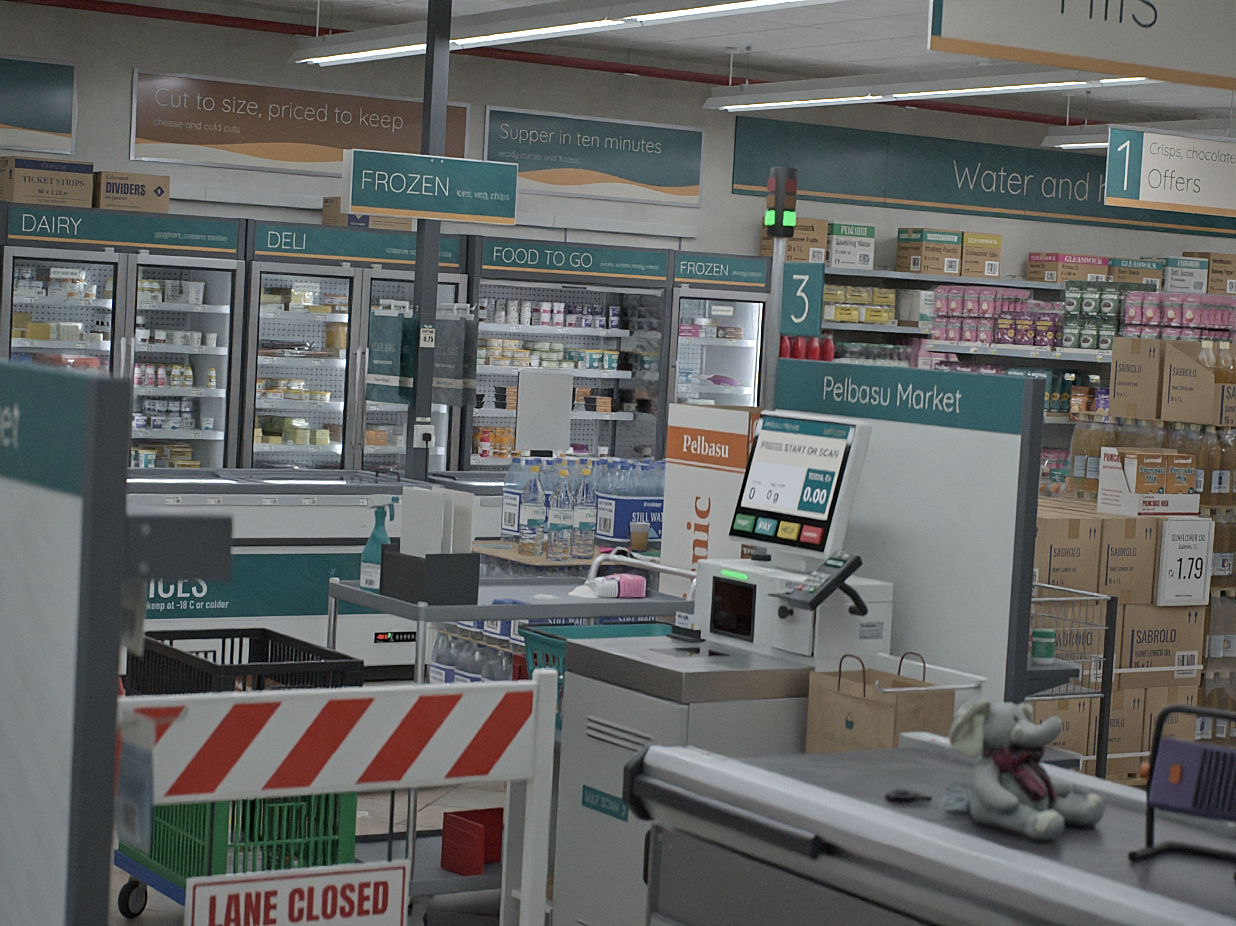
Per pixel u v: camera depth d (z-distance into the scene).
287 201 13.418
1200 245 17.291
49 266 12.649
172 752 4.033
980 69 12.043
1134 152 11.488
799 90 13.288
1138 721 8.525
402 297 13.769
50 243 12.013
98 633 2.523
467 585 6.324
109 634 2.530
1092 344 12.822
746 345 14.417
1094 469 9.416
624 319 14.303
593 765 5.686
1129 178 11.484
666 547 7.021
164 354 13.029
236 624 10.133
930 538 5.688
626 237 14.688
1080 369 13.380
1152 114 16.565
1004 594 5.471
